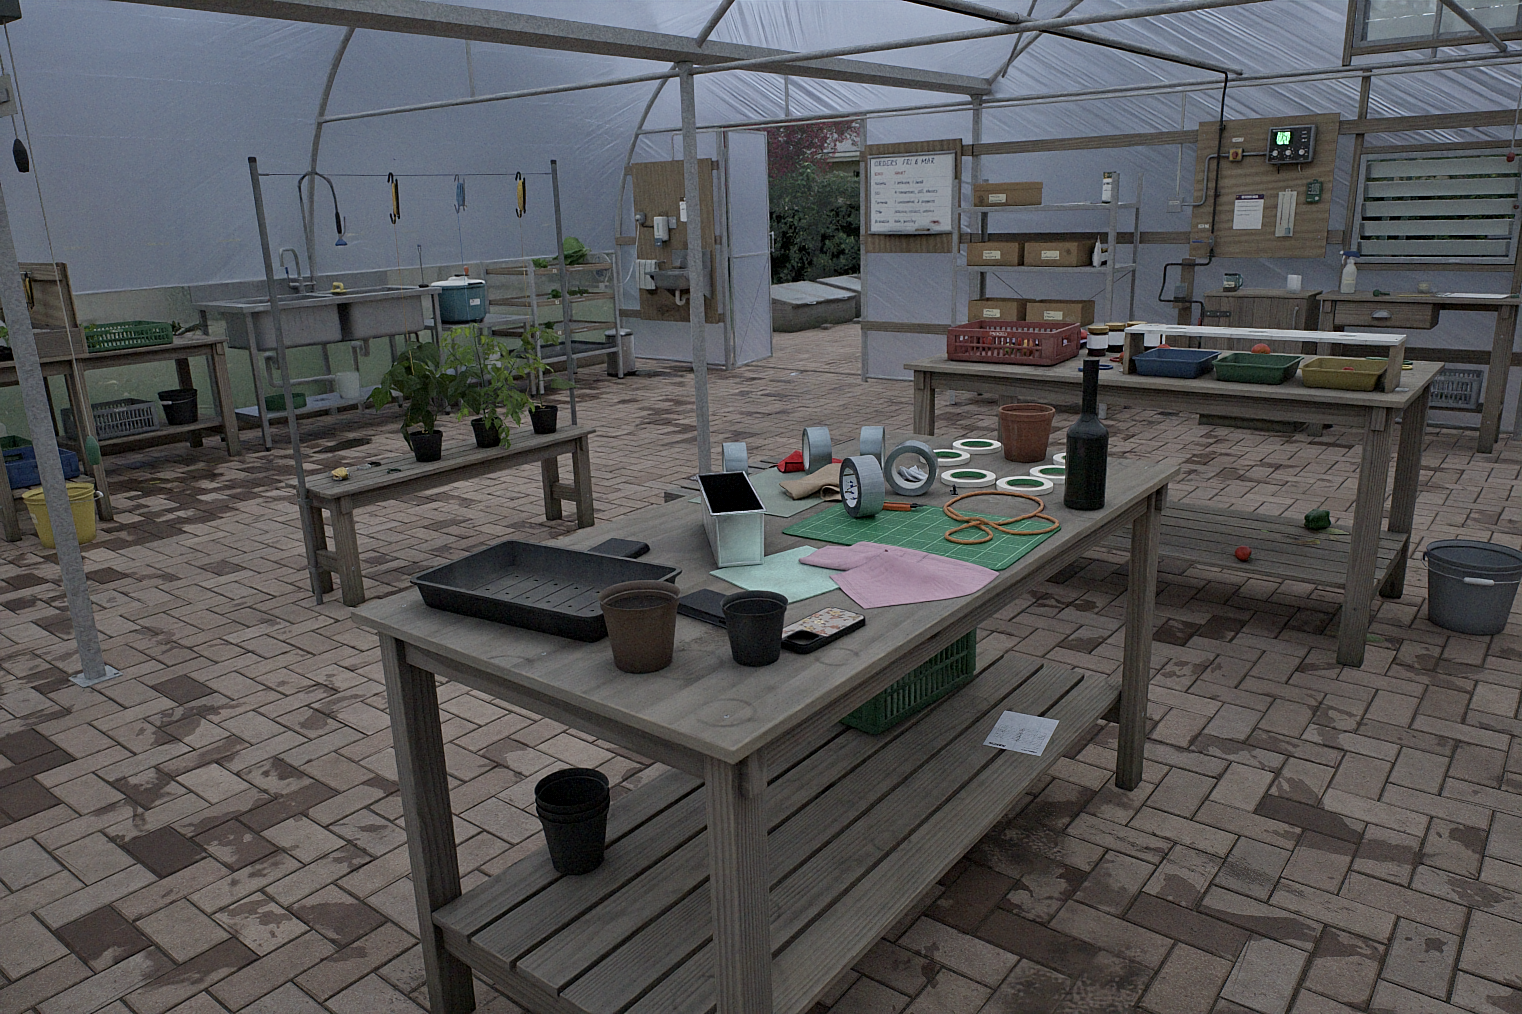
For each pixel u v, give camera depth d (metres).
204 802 2.712
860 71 6.138
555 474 5.008
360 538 4.871
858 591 1.729
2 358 4.870
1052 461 2.524
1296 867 2.307
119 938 2.206
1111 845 2.406
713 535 1.878
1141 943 2.092
